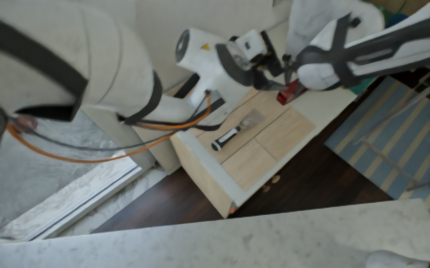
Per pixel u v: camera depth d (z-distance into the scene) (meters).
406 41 0.254
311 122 0.708
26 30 0.170
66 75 0.187
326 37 0.370
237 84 0.374
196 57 0.386
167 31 0.599
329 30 0.376
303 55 0.382
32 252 0.544
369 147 1.389
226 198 0.735
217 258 0.544
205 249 0.553
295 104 0.745
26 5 0.173
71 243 0.555
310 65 0.373
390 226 0.588
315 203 1.287
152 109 0.311
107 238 0.561
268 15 0.873
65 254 0.543
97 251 0.547
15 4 0.169
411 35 0.247
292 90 0.692
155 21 0.552
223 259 0.544
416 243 0.570
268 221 0.589
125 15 0.491
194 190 1.312
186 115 0.407
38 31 0.174
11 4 0.167
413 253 0.558
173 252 0.549
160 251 0.549
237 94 0.392
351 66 0.324
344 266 0.541
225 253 0.550
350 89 0.776
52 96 0.205
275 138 0.676
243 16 0.772
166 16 0.563
